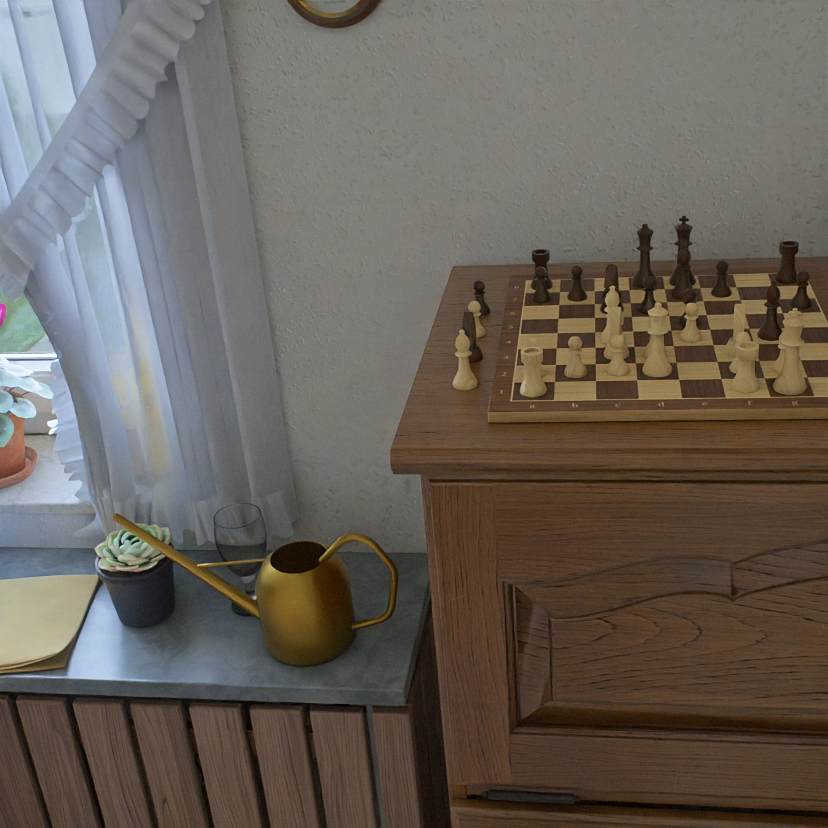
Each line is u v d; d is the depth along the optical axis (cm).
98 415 153.7
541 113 132.8
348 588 142.5
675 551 102.8
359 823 149.5
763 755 111.7
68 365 149.2
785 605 103.8
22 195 138.7
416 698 145.0
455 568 107.0
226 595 145.9
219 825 153.4
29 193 138.5
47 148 136.0
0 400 165.1
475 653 111.1
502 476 102.4
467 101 133.4
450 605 108.9
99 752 150.4
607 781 116.0
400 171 138.2
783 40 125.6
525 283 130.6
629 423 101.9
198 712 144.8
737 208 134.5
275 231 143.9
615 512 101.9
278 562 147.5
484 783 118.5
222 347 150.0
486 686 112.7
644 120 131.5
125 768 151.1
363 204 140.7
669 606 105.6
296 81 135.1
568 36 128.5
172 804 152.9
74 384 150.3
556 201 137.2
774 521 100.0
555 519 103.1
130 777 151.7
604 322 119.0
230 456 155.8
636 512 101.6
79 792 154.4
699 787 114.6
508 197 137.8
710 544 102.0
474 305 120.0
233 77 136.0
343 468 158.1
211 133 135.1
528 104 132.5
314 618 139.1
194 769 150.0
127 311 145.8
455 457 100.1
